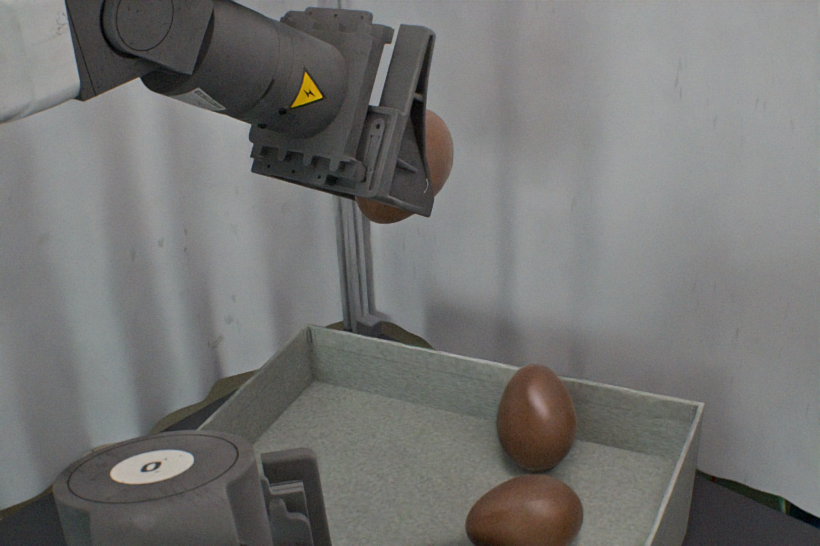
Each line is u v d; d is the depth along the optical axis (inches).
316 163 22.94
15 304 32.44
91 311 34.82
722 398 32.63
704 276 31.58
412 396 33.81
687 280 32.22
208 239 38.11
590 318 35.69
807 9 25.74
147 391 37.52
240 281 39.48
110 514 9.88
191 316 38.04
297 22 23.89
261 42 20.26
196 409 98.62
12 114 16.40
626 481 29.87
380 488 30.33
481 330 39.99
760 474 32.94
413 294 42.22
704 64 28.92
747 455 33.03
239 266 39.19
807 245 28.69
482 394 32.55
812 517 45.88
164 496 10.20
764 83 27.50
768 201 28.95
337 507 29.67
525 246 36.34
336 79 22.14
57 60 16.47
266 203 38.90
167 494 10.24
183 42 18.14
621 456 30.91
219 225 38.14
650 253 33.25
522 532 26.04
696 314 32.33
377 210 25.58
